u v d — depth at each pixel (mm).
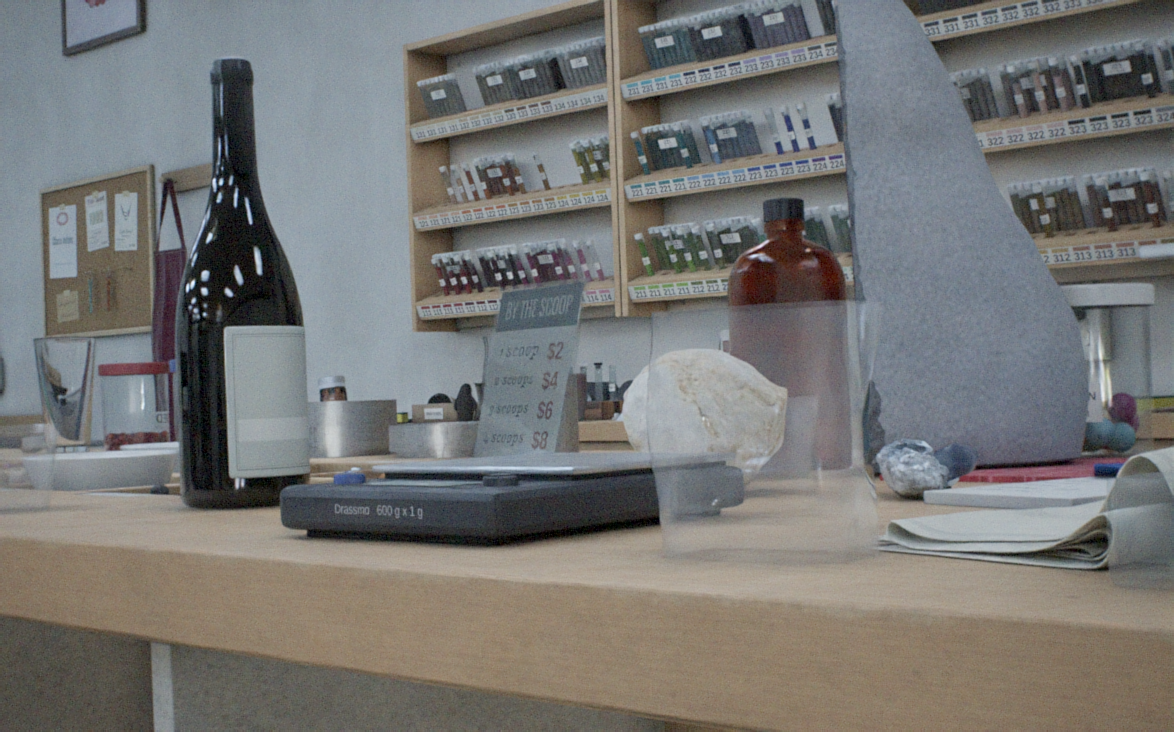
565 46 3914
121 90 5585
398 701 1001
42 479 1458
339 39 4747
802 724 530
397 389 4598
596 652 593
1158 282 3056
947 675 492
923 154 1167
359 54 4684
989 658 482
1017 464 1142
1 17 6178
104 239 5657
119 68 5592
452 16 4405
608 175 3861
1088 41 3125
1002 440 1136
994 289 1148
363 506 795
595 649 594
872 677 511
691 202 3820
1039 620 471
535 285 4067
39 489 1467
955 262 1151
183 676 897
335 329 4787
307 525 823
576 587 600
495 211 4094
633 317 3975
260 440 1062
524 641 619
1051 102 3113
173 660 893
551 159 4135
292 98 4910
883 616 508
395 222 4588
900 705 504
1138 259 2939
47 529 946
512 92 4133
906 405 1148
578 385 3480
